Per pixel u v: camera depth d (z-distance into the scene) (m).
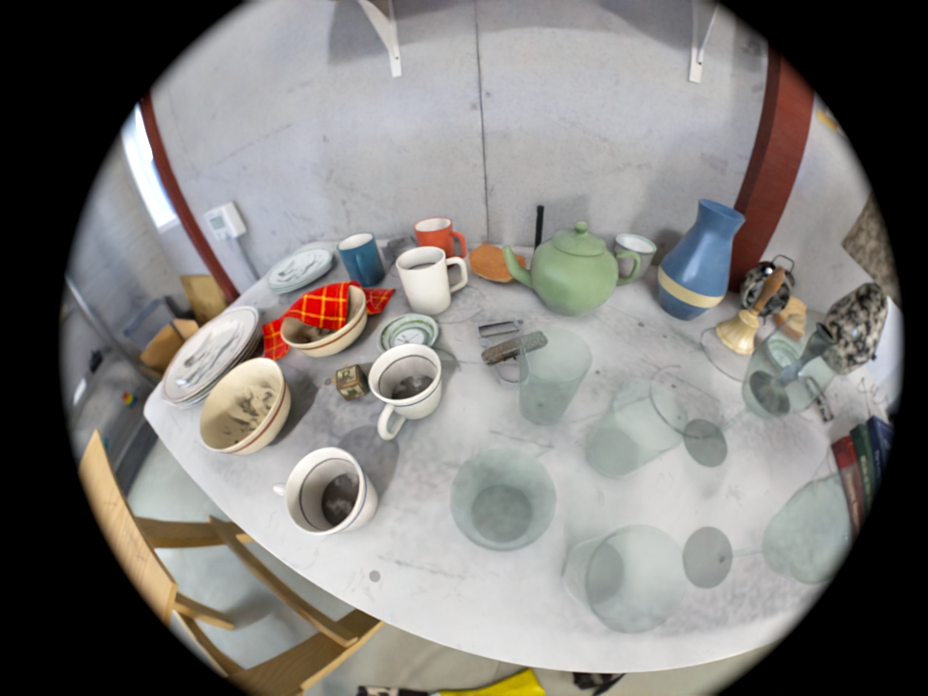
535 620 0.167
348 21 0.278
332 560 0.204
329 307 0.421
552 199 0.512
